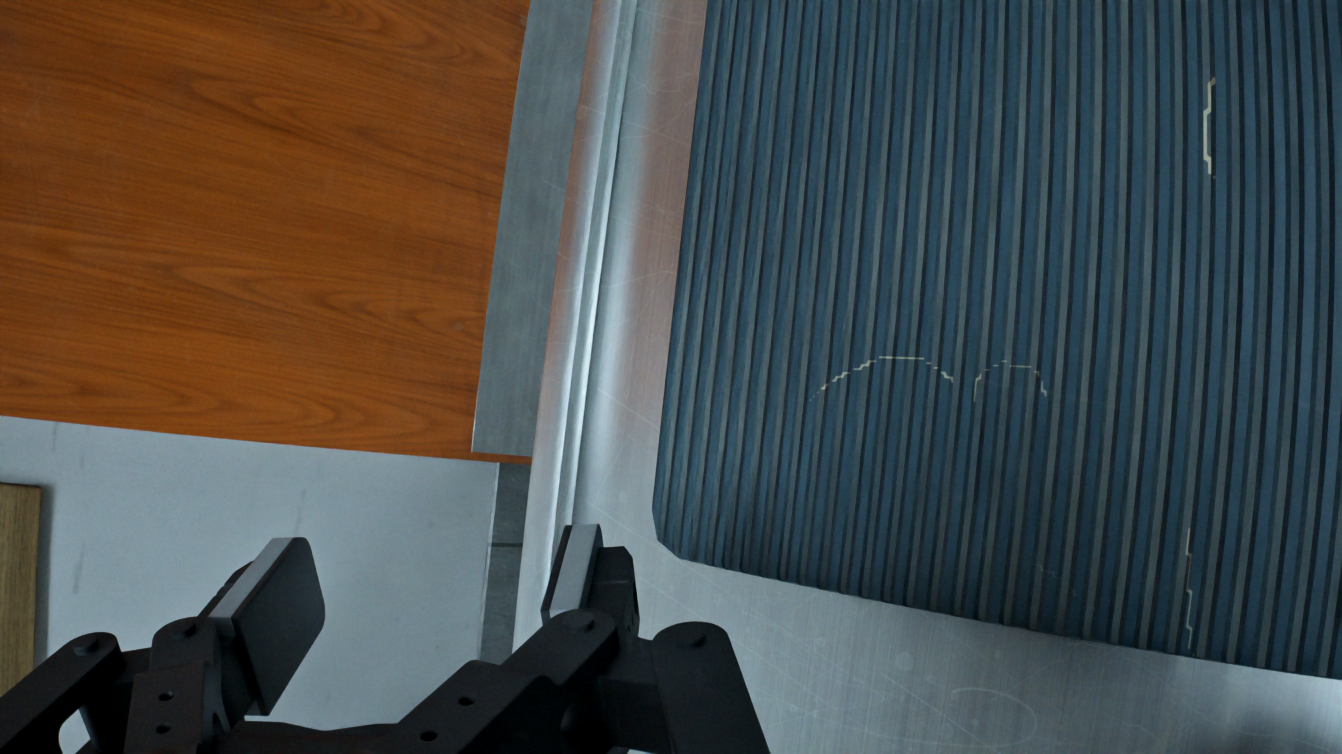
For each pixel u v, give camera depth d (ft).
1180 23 0.630
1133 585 0.614
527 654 0.517
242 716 0.569
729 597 0.869
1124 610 0.616
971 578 0.695
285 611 0.640
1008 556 0.678
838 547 0.776
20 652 3.520
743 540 0.840
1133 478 0.624
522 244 4.744
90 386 3.345
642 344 0.980
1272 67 0.583
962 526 0.706
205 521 4.190
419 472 4.985
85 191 3.304
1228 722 0.573
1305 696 0.542
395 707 4.900
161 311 3.540
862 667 0.769
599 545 0.671
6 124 3.069
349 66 4.067
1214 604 0.575
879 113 0.797
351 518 4.718
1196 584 0.585
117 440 3.896
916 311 0.754
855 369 0.786
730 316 0.881
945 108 0.755
